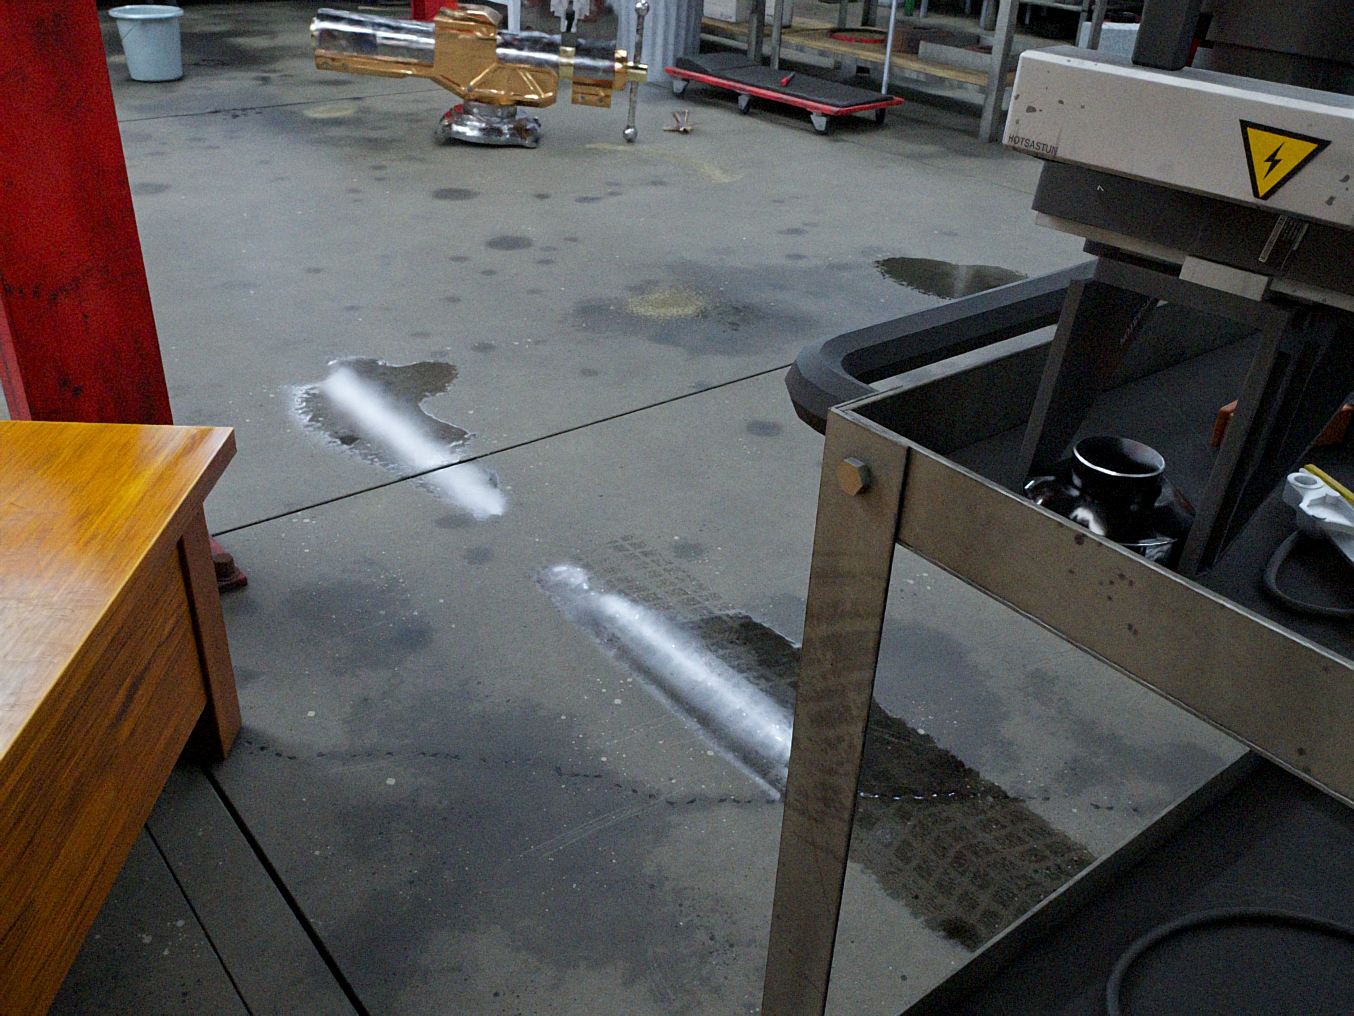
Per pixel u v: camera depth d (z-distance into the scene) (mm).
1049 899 693
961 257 3449
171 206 3569
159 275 3055
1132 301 382
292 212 3565
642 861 1411
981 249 3522
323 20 4210
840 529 399
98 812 1186
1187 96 284
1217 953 703
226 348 2670
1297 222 310
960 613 1884
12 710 970
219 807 1459
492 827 1448
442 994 1242
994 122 4706
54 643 1048
